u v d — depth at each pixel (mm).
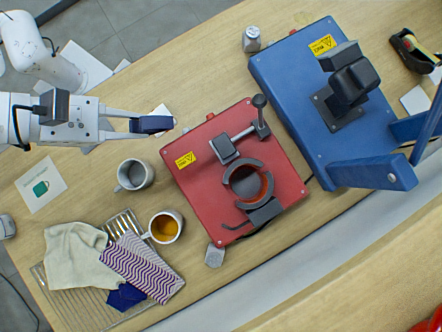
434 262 210
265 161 792
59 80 858
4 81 1699
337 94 657
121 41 1702
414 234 211
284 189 789
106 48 1701
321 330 209
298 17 888
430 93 879
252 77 883
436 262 210
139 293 802
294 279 653
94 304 838
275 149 793
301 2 891
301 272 666
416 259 211
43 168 876
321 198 870
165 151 793
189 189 790
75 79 927
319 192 870
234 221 787
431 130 382
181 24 1704
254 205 693
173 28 1703
